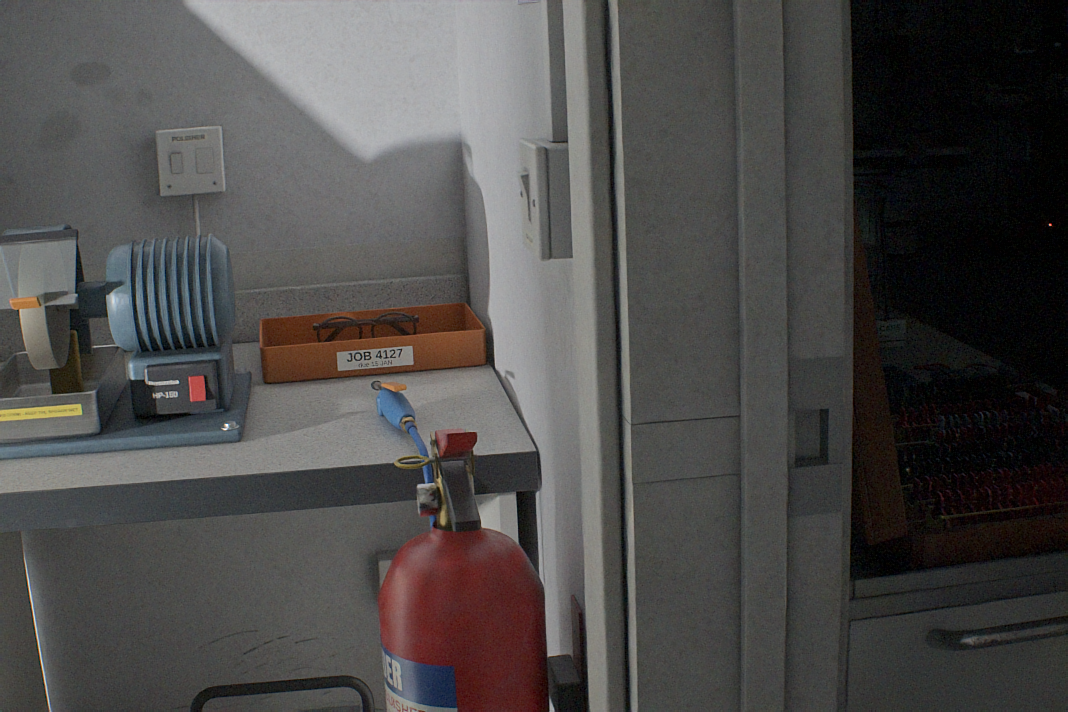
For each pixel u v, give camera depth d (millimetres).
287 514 1995
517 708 1163
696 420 951
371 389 1638
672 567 971
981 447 1489
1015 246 7626
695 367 943
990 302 6305
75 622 1979
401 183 1920
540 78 1207
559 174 1050
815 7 903
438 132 1913
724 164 916
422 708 1153
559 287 1192
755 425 945
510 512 1430
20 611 1869
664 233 919
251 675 2039
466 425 1475
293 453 1401
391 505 2016
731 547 975
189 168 1827
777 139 905
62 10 1797
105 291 1490
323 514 2003
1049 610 1283
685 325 935
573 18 933
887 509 1249
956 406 1595
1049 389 1812
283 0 1842
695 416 950
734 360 946
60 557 1955
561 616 1326
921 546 1263
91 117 1834
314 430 1479
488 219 1671
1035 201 7631
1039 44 8459
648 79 896
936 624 1266
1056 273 6941
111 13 1809
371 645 2058
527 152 1077
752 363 936
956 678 1282
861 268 1196
